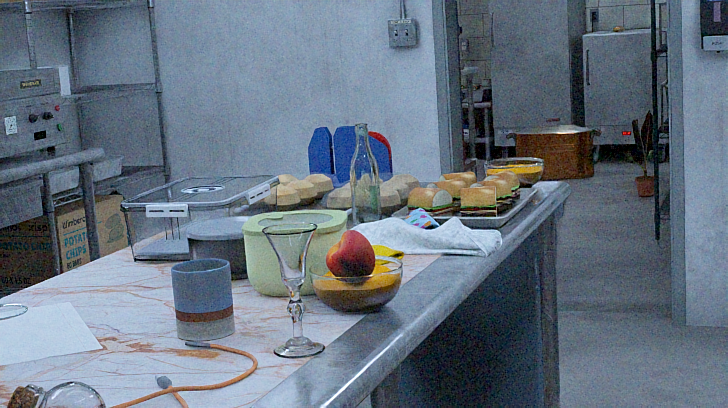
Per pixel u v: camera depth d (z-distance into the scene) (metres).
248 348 1.481
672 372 3.892
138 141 5.156
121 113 5.160
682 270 4.382
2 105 3.740
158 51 5.031
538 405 3.017
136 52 5.072
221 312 1.531
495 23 8.786
